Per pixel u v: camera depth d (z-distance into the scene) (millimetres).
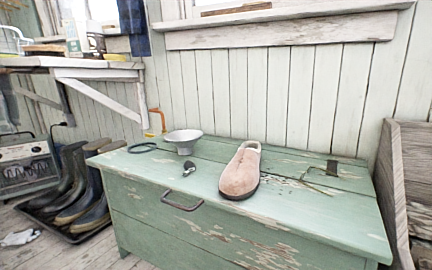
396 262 371
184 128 970
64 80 722
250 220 447
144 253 686
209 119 893
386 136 550
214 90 843
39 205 1009
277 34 663
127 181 616
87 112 1290
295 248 415
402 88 575
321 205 426
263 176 541
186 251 580
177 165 600
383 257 312
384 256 311
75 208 951
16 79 1438
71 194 1034
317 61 649
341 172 572
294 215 394
